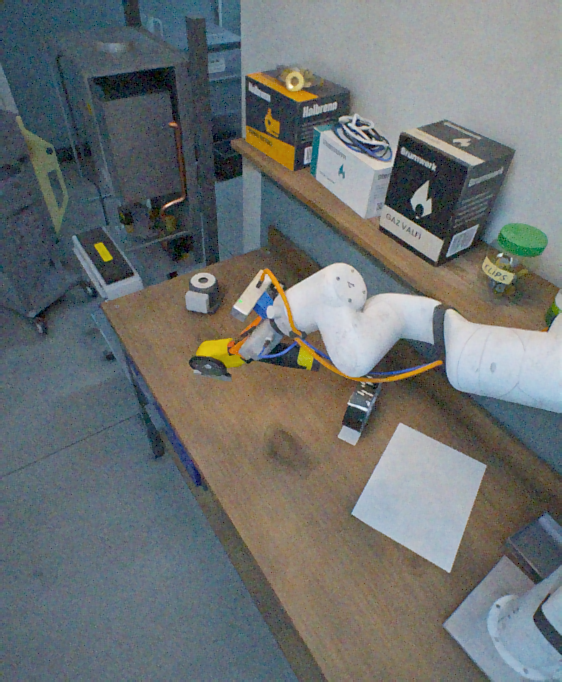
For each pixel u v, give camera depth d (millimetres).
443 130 820
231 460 1082
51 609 1623
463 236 857
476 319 777
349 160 954
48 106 3575
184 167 1587
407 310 670
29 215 2230
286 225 1558
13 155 1987
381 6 934
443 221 808
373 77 1018
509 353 508
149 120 1433
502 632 829
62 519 1836
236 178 3803
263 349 717
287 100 1016
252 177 1624
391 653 833
